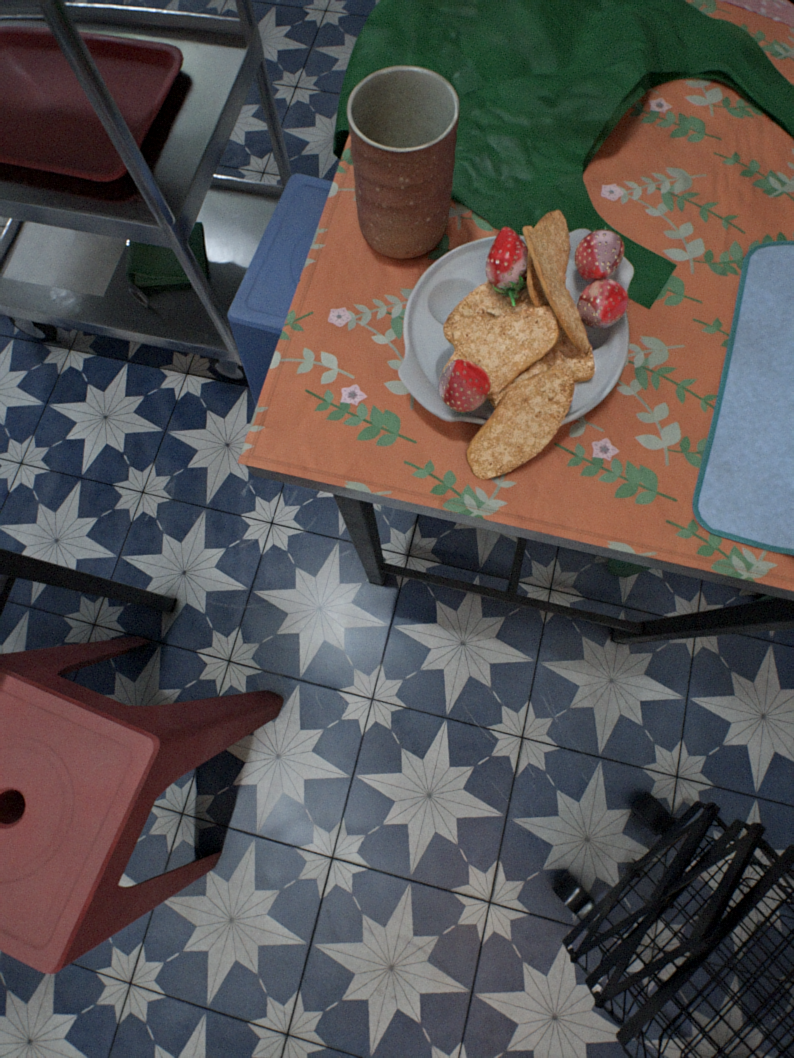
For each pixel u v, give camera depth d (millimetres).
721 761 998
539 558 1099
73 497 1165
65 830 595
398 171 324
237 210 1143
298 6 1485
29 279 1120
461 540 1113
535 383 330
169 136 802
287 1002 932
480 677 1049
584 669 1045
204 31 849
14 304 1107
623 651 1050
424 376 361
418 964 939
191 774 1025
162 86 798
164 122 809
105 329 1071
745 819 973
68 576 746
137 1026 930
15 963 959
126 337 1083
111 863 598
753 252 397
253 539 1129
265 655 1073
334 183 426
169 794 1018
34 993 947
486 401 359
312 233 768
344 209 420
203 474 1166
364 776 1014
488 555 1104
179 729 670
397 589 1094
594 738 1015
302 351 392
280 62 1437
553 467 365
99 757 610
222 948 955
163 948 958
